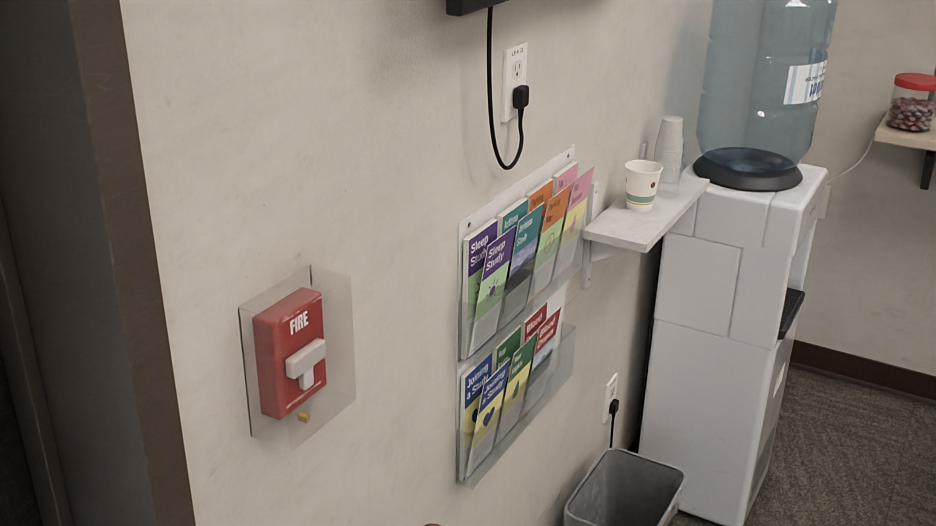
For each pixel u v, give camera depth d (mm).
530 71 1508
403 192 1249
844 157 2921
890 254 2964
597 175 1903
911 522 2553
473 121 1376
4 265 889
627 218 1915
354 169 1136
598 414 2320
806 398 3087
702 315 2286
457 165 1365
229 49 902
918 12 2666
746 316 2228
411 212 1280
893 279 2989
